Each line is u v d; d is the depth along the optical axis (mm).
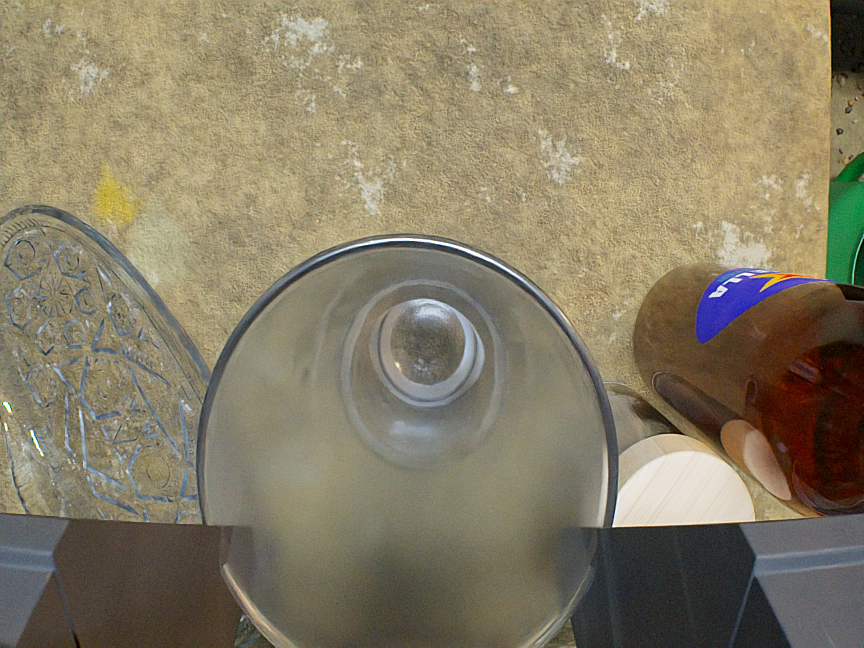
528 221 300
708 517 202
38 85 296
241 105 297
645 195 298
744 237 299
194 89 296
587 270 302
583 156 297
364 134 298
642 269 302
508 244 302
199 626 115
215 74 295
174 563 104
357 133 298
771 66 291
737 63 291
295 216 302
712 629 77
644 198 299
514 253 302
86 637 72
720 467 201
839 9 947
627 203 299
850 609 63
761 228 299
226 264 304
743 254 300
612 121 295
